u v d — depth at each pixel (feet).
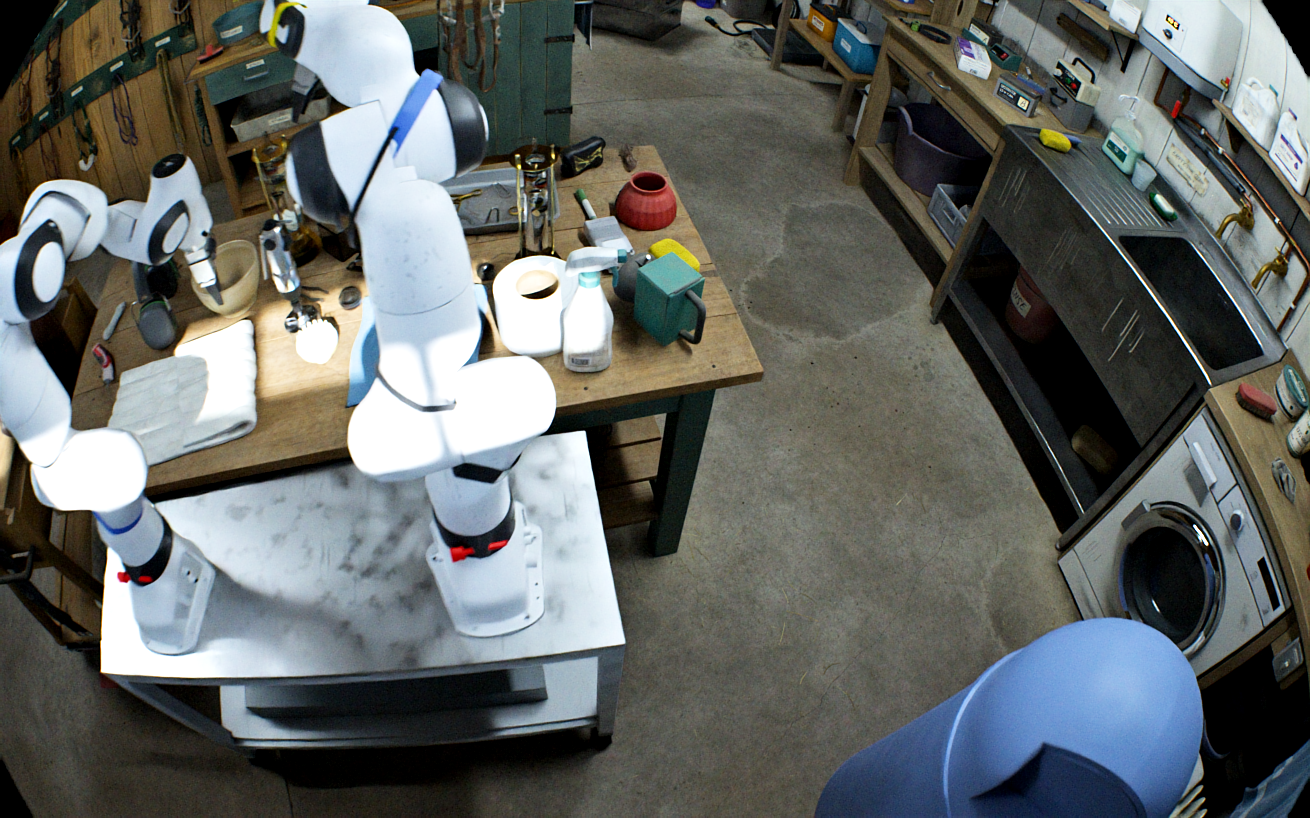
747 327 8.125
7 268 1.487
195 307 4.238
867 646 6.053
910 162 8.685
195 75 6.313
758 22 13.519
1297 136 3.283
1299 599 3.188
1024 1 7.163
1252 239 4.852
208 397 3.722
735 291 8.449
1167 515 4.836
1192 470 4.623
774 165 10.143
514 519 3.309
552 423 4.420
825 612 6.222
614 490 5.876
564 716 4.816
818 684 5.823
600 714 4.588
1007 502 7.063
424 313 2.175
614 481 5.925
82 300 4.502
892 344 8.212
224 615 3.191
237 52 6.425
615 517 5.735
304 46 2.151
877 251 9.204
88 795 3.970
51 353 3.755
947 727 3.393
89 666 4.854
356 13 2.028
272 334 4.142
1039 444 7.568
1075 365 7.479
